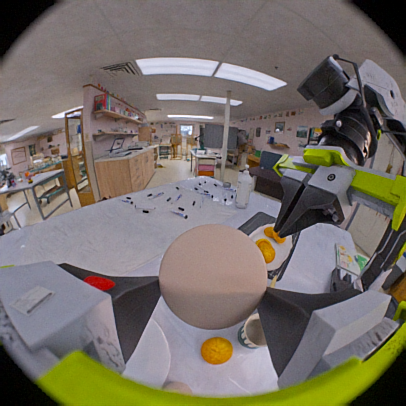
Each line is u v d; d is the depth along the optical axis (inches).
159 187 44.79
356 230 57.05
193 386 4.98
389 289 20.05
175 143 266.89
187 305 2.36
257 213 32.48
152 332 9.08
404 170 3.29
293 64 37.53
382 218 38.11
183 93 108.92
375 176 2.14
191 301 2.40
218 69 59.78
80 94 63.99
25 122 55.65
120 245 19.96
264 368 6.09
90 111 54.02
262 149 169.04
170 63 52.77
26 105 32.83
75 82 44.21
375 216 43.28
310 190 4.21
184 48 39.16
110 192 78.16
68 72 31.18
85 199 75.61
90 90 47.43
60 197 93.73
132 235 22.62
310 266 17.19
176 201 36.07
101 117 67.42
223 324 2.14
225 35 29.05
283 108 114.09
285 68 43.46
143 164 105.53
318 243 22.08
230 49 38.39
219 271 2.65
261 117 165.33
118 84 69.09
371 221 46.02
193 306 2.35
